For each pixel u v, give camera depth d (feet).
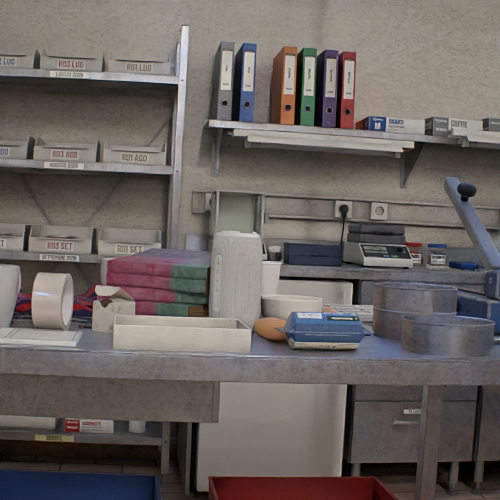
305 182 12.441
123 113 12.051
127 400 4.932
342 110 11.471
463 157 12.766
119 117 12.045
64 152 10.737
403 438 10.768
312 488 6.633
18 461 11.617
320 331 4.292
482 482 11.682
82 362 3.984
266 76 12.317
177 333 4.107
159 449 12.138
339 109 11.564
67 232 11.886
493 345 4.848
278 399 10.520
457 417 10.862
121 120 12.050
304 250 10.679
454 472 11.062
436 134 11.760
